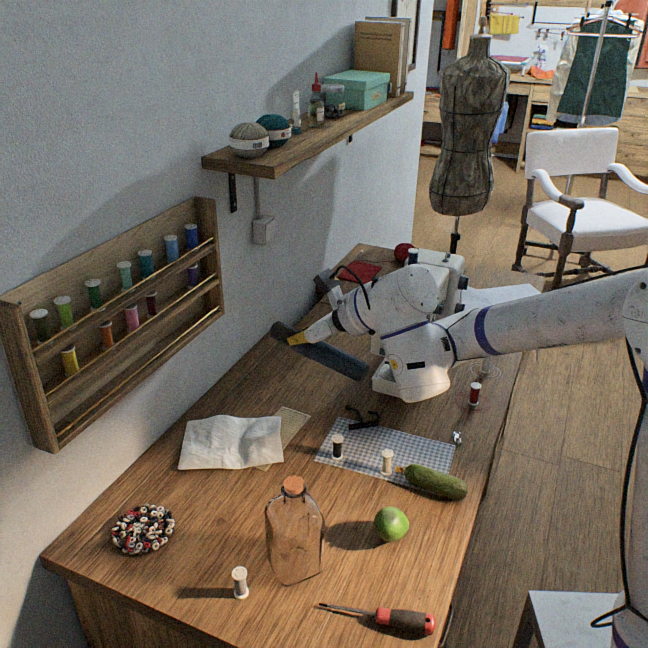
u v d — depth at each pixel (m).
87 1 0.995
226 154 1.389
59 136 1.002
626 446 2.566
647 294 0.673
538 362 3.106
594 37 4.001
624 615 0.868
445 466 1.388
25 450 1.084
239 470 1.372
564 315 0.984
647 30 5.320
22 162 0.948
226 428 1.481
